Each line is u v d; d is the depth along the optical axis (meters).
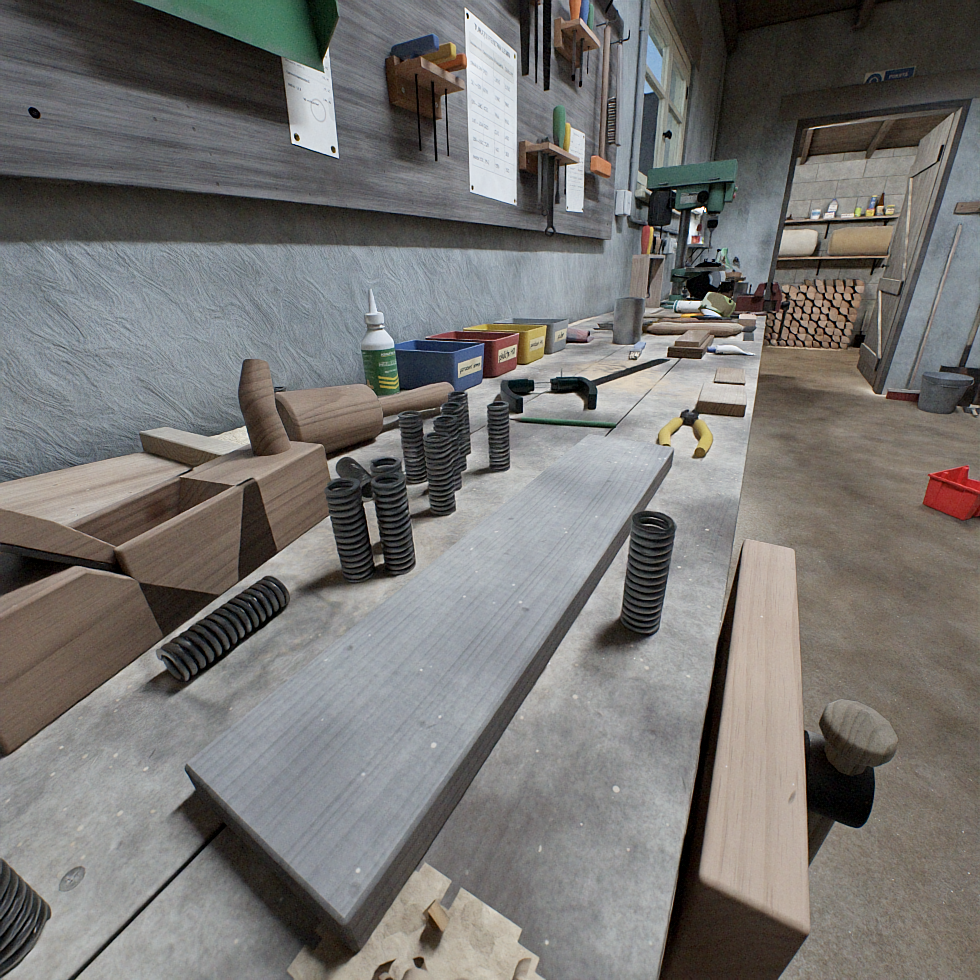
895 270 3.952
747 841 0.156
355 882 0.131
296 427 0.454
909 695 1.181
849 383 4.213
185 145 0.473
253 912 0.142
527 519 0.323
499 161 0.986
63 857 0.156
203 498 0.307
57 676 0.207
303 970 0.129
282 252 0.625
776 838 0.156
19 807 0.172
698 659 0.231
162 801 0.174
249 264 0.588
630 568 0.237
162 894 0.147
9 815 0.169
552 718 0.204
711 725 0.242
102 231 0.449
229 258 0.565
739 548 1.836
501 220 1.041
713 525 0.349
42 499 0.358
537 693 0.216
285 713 0.185
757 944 0.145
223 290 0.566
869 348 4.345
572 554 0.282
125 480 0.402
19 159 0.368
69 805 0.173
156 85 0.439
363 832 0.144
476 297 1.065
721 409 0.594
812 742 0.240
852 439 2.897
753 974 0.153
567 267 1.496
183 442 0.442
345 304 0.738
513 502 0.347
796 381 4.337
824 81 3.251
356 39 0.624
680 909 0.176
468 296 1.036
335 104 0.617
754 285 3.980
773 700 0.207
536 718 0.204
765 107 3.474
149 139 0.444
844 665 1.282
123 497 0.365
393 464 0.318
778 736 0.191
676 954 0.172
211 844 0.161
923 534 1.873
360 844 0.141
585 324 1.587
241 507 0.297
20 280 0.404
